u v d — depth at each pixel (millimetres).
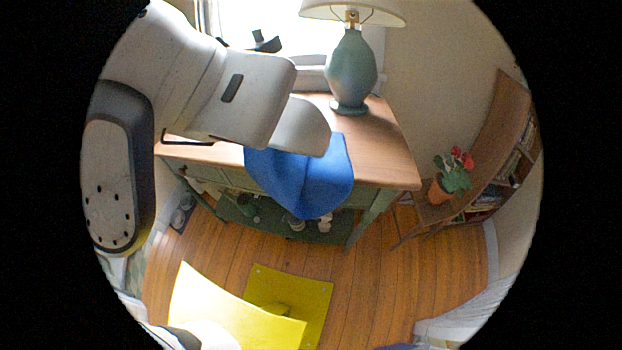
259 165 280
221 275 718
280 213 867
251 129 78
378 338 386
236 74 74
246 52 76
